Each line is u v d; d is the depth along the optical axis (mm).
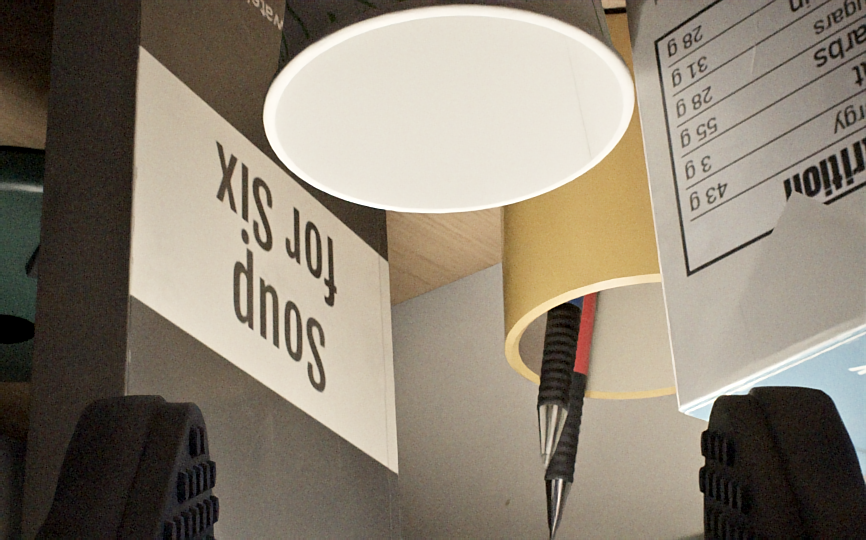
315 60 402
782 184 321
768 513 146
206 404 403
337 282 485
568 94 401
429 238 640
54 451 377
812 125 319
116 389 376
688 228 337
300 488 434
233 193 443
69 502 150
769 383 315
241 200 446
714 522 167
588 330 530
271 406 432
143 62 418
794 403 163
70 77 425
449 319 688
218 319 419
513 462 642
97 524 145
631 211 483
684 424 602
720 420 167
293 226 469
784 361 309
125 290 387
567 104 401
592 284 475
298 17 363
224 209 436
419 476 668
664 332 547
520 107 411
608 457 617
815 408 162
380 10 341
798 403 163
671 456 600
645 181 488
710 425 173
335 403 464
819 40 324
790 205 316
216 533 392
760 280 317
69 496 152
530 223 500
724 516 163
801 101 323
